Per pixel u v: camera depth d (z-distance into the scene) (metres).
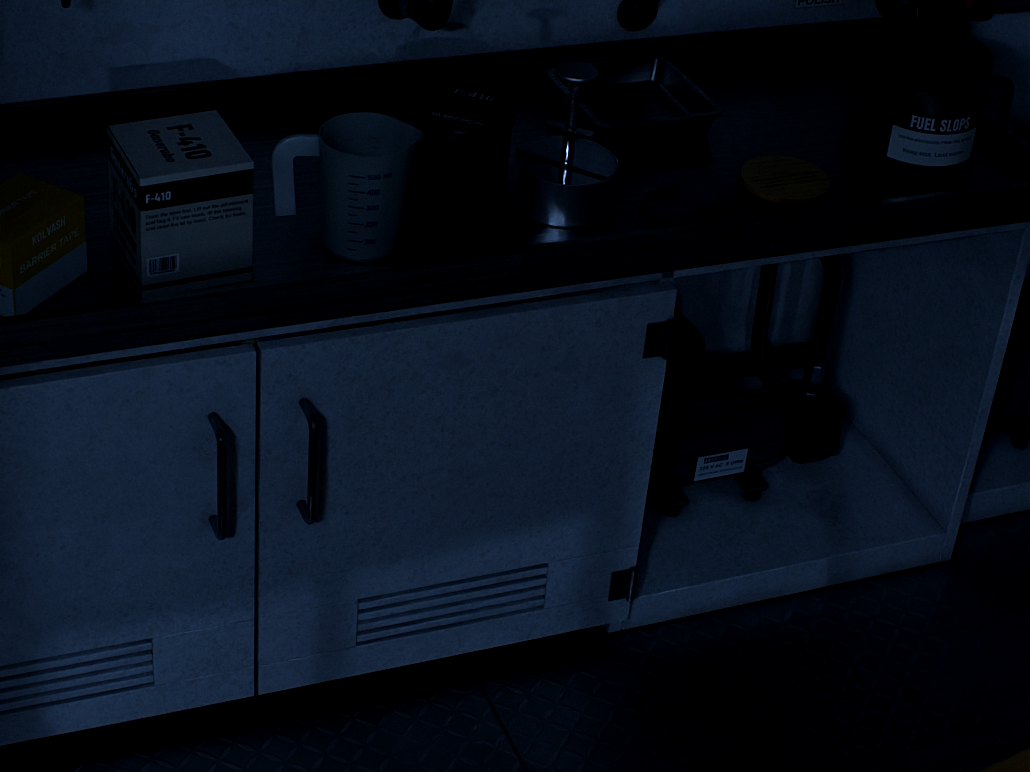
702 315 2.704
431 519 2.168
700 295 2.682
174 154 1.888
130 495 1.999
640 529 2.297
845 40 2.509
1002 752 2.286
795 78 2.441
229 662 2.177
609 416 2.179
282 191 1.985
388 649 2.256
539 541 2.247
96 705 2.141
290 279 1.919
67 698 2.130
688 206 2.110
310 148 1.962
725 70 2.443
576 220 2.093
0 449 1.909
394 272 1.950
